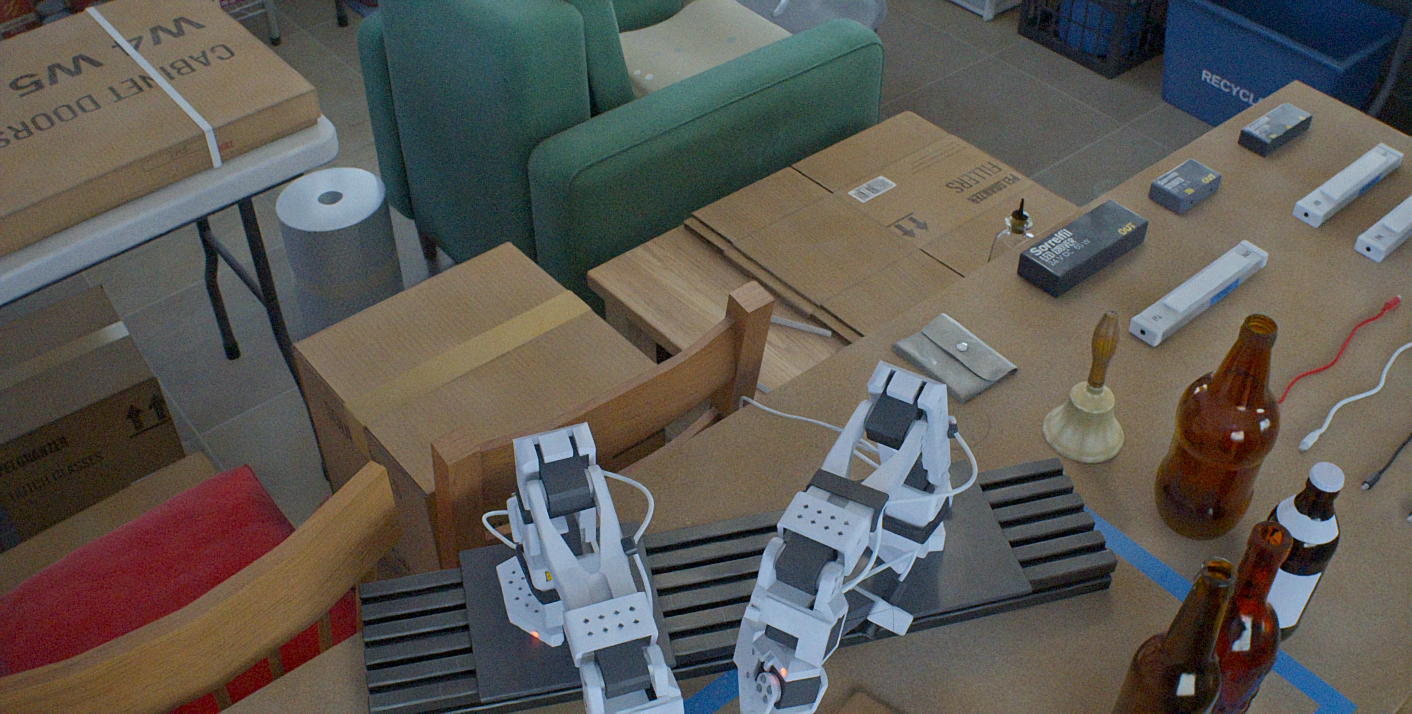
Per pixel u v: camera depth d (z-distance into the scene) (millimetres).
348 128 3348
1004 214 2299
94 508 1986
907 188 2354
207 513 1627
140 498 2002
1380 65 3178
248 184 1912
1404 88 3547
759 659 915
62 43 2074
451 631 1114
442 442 1211
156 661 1073
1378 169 1668
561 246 2256
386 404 1548
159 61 2017
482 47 2158
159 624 1068
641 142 2225
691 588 1150
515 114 2188
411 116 2508
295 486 2439
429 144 2509
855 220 2284
